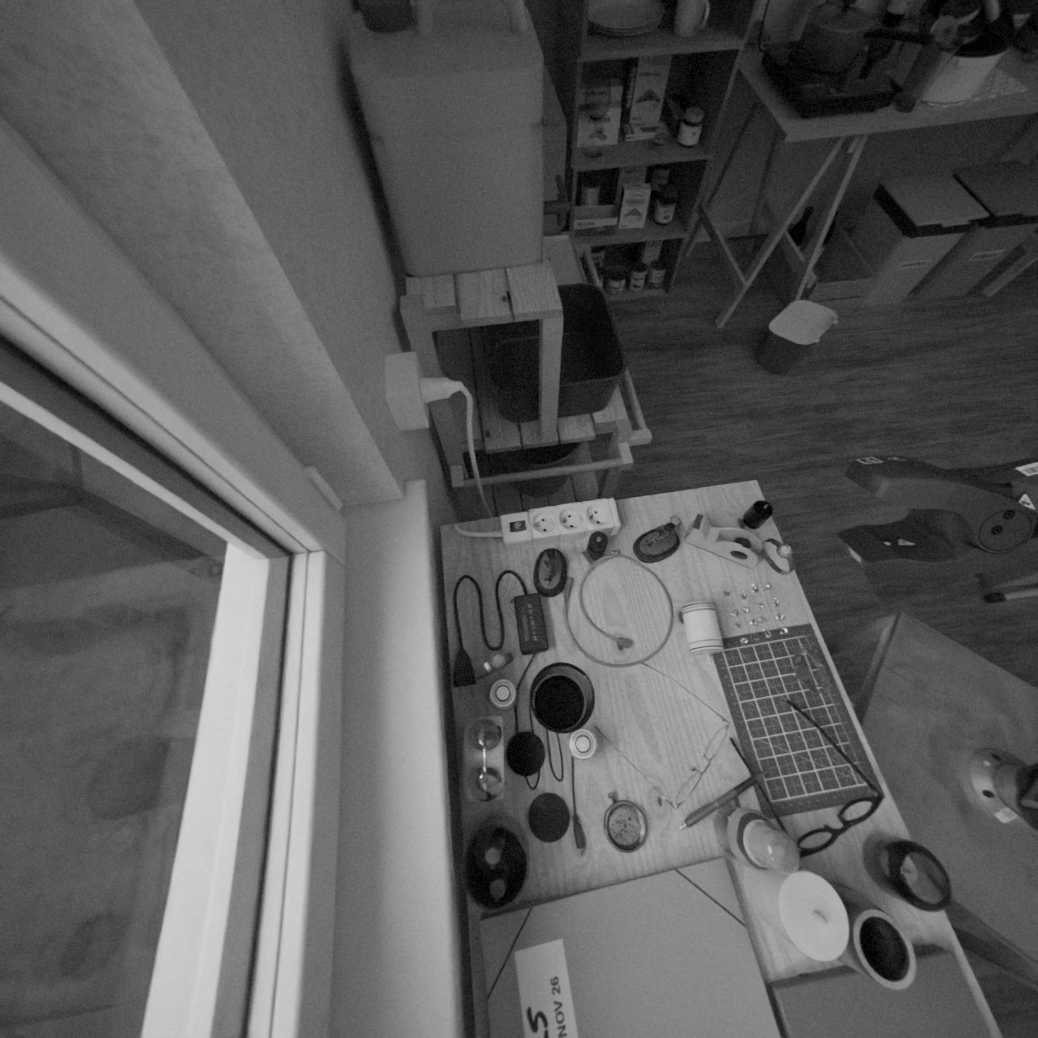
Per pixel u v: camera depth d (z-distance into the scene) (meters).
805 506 1.712
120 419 0.298
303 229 0.391
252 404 0.440
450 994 0.429
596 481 1.592
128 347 0.266
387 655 0.560
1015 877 0.720
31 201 0.223
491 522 0.868
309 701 0.445
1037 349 2.070
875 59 1.551
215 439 0.336
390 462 0.599
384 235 0.773
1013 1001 1.135
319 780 0.423
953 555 0.422
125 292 0.270
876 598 1.559
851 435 1.856
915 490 0.404
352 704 0.535
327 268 0.442
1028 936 0.691
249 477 0.378
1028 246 2.056
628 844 0.642
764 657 0.761
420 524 0.637
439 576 0.870
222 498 0.396
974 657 0.860
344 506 0.647
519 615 0.763
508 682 0.687
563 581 0.804
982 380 1.990
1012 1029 1.115
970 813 0.754
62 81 0.237
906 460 0.449
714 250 2.365
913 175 1.948
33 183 0.225
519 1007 0.557
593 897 0.602
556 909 0.596
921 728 0.806
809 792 0.677
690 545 0.850
